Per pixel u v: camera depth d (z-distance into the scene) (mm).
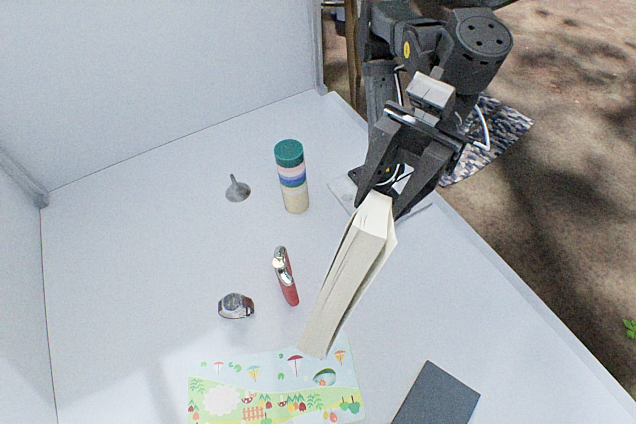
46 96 764
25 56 683
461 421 563
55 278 773
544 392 599
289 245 808
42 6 638
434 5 3485
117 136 936
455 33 329
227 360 618
